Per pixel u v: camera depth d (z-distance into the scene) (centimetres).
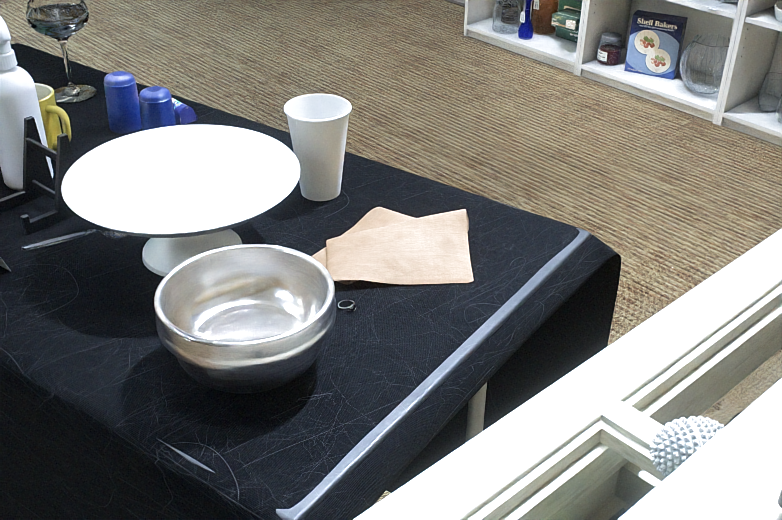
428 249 113.6
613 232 266.1
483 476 80.7
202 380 90.6
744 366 105.0
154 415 90.8
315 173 124.8
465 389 98.8
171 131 121.2
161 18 422.6
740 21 309.2
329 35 405.4
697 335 98.1
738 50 314.3
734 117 323.7
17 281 110.4
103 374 95.9
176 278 95.8
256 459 85.8
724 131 325.1
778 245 113.6
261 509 81.5
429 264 112.0
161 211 104.1
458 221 116.6
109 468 93.7
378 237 115.3
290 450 86.8
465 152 309.0
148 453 88.1
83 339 101.0
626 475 93.3
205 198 106.8
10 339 100.8
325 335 91.1
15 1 441.6
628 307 234.9
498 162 303.0
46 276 111.5
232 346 85.5
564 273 115.5
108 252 116.2
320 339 90.3
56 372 96.3
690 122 331.3
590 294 128.7
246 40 399.0
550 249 117.6
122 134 145.3
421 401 93.7
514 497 78.8
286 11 432.9
